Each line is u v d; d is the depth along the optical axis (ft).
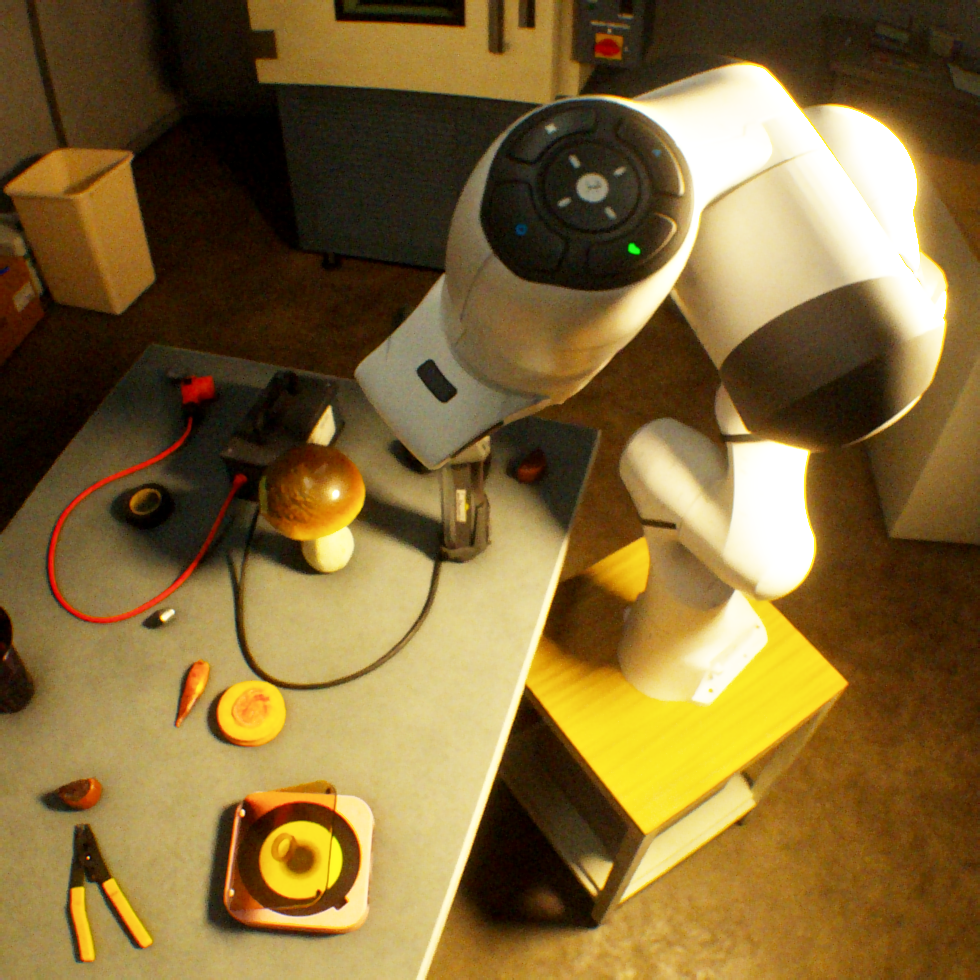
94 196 7.687
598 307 0.913
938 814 5.174
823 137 1.574
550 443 3.897
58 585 3.361
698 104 0.967
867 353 0.993
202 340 8.438
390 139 7.634
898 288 1.011
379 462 3.819
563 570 6.572
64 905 2.478
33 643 3.169
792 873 4.982
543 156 0.875
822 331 1.008
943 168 5.972
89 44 9.557
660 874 4.615
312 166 8.082
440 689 3.084
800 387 1.038
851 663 5.998
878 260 1.017
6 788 2.747
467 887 4.981
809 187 1.008
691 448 3.017
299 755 2.903
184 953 2.411
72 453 3.868
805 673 3.833
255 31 6.690
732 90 1.002
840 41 7.878
